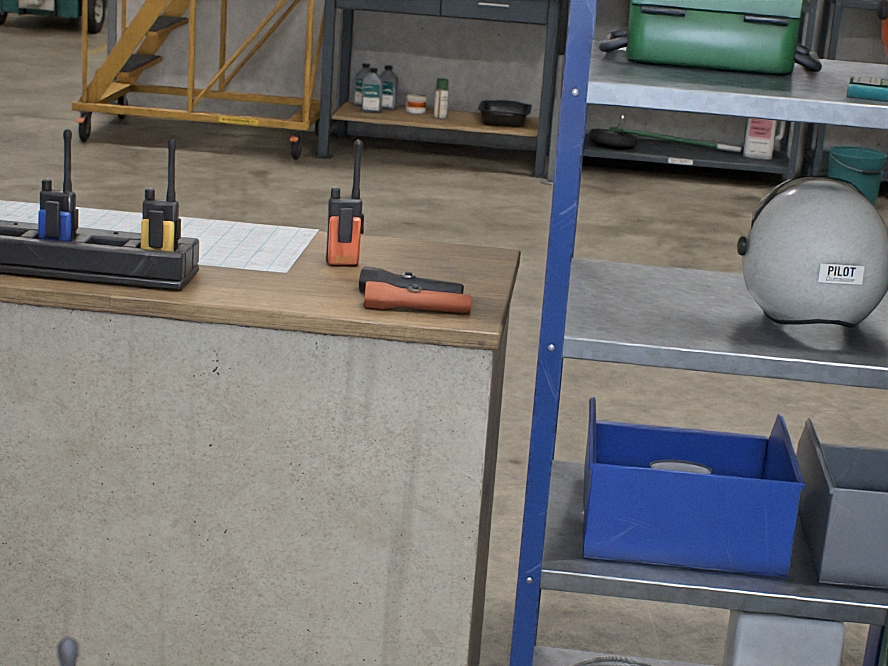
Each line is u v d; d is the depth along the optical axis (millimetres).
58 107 8993
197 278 2707
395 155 8362
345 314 2572
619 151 8248
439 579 2680
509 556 3910
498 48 8583
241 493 2672
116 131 8465
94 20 11719
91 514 2712
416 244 3018
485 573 3110
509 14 7868
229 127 8773
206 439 2650
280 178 7667
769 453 3013
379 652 2731
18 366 2647
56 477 2699
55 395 2655
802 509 2913
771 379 5324
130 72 8101
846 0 7918
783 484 2644
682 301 2776
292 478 2654
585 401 4997
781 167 8146
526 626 2688
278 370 2601
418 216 7134
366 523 2664
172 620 2755
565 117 2433
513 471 4422
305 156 8185
